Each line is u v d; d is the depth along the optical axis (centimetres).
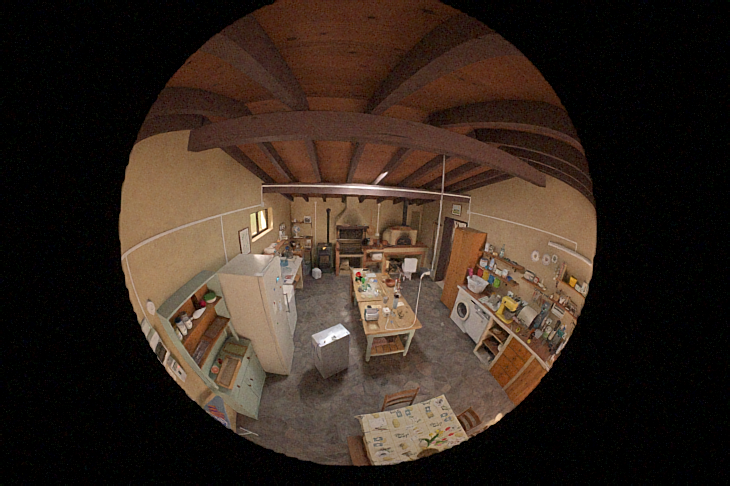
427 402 104.6
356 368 220.8
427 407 97.3
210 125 98.2
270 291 171.1
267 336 169.0
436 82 65.2
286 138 120.8
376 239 598.1
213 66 31.4
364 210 572.9
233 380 95.1
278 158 220.7
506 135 101.2
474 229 344.2
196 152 112.9
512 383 100.8
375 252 563.0
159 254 72.5
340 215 545.7
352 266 575.0
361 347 267.0
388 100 78.2
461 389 153.6
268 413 112.1
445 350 245.1
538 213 182.9
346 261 575.3
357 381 195.9
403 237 562.7
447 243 485.3
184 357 62.1
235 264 170.6
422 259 565.4
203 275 124.9
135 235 42.3
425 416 87.0
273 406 127.8
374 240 597.8
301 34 31.3
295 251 447.9
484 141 130.0
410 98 101.4
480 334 228.8
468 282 304.4
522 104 41.5
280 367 183.3
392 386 185.1
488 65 30.9
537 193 182.2
